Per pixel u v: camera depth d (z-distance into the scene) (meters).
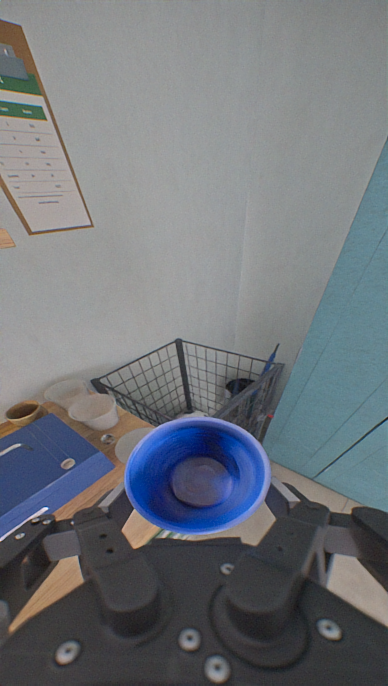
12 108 0.357
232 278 0.988
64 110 0.399
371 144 0.568
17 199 0.413
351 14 0.471
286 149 0.661
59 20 0.347
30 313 0.532
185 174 0.605
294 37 0.528
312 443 0.934
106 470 0.448
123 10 0.384
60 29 0.351
